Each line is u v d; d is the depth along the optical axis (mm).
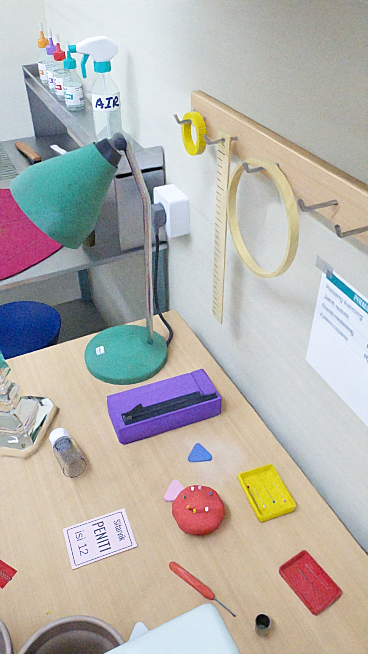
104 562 700
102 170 755
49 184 739
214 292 887
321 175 593
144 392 878
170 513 753
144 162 1010
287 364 818
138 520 745
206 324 1068
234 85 734
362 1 499
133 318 1564
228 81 745
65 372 974
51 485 791
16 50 1521
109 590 672
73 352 1015
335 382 713
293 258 658
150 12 904
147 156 1006
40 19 1505
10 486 791
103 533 729
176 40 849
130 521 744
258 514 734
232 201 749
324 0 542
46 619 647
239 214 822
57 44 1275
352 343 656
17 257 1079
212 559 701
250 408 901
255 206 773
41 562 701
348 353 669
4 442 825
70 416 893
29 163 1455
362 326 629
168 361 992
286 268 673
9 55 1521
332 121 580
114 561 701
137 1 938
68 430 870
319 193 605
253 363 924
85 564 696
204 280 1016
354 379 673
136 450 837
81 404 913
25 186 745
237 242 760
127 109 1131
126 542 719
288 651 616
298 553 693
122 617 647
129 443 848
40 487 789
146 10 916
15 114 1613
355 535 778
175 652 350
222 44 733
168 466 814
